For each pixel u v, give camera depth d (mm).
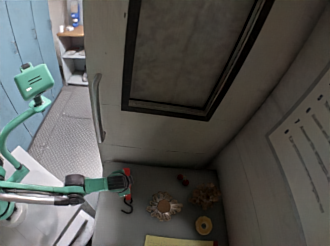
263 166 445
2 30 748
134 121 506
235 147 621
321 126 250
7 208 371
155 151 648
